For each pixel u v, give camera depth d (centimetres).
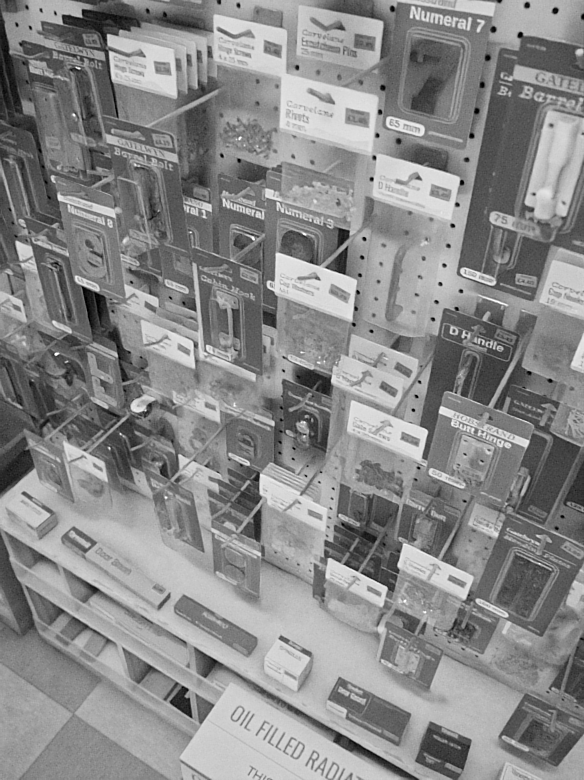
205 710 153.3
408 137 72.9
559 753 96.7
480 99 67.0
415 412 94.5
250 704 118.4
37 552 158.5
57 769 152.9
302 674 115.6
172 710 160.7
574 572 73.0
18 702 163.4
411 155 73.9
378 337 90.4
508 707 116.9
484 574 80.7
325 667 120.9
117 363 117.5
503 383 70.3
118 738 158.7
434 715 115.4
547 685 114.1
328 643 124.2
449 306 82.2
